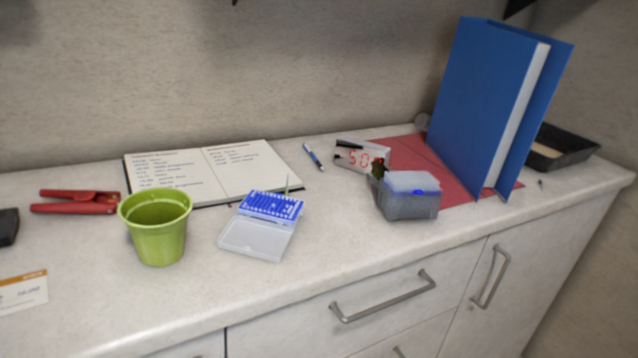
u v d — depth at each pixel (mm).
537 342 1391
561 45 666
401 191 682
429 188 703
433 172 887
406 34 1007
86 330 444
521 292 1085
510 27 800
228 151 842
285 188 742
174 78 774
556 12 1153
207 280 530
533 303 1194
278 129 957
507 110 699
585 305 1223
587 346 1239
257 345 590
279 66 874
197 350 528
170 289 509
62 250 548
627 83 1031
